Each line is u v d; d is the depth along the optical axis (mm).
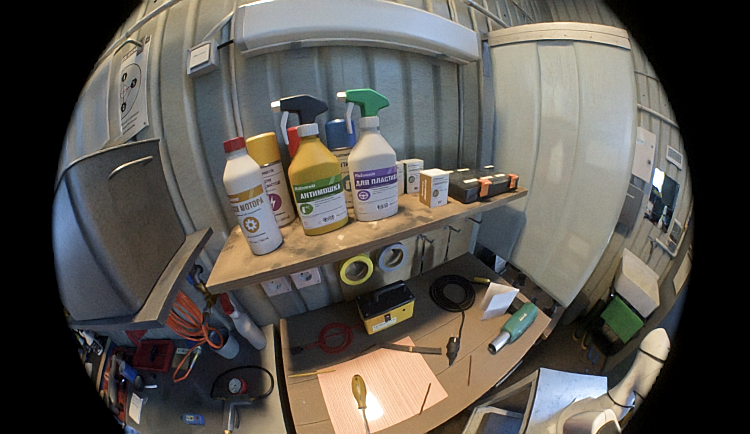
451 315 586
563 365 698
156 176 217
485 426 460
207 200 358
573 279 671
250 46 205
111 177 80
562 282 685
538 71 549
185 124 252
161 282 191
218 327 484
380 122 455
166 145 248
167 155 262
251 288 518
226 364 427
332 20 218
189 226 363
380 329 560
